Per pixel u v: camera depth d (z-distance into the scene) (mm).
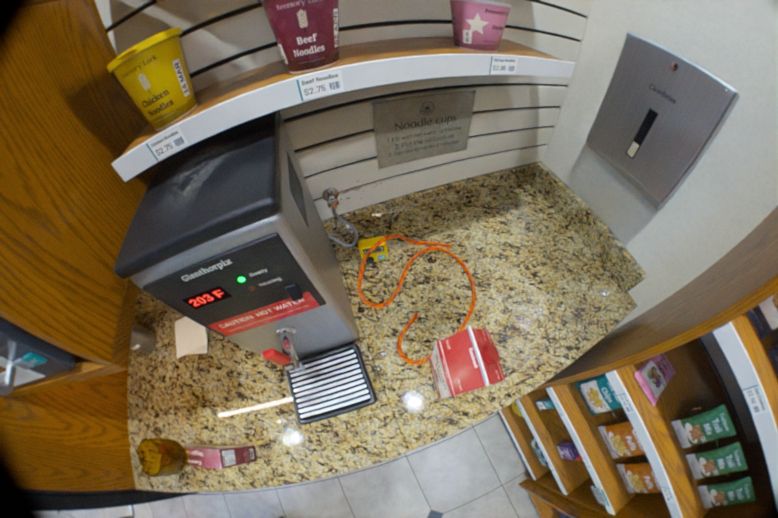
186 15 194
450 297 646
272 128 285
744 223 241
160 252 175
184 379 489
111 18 117
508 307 622
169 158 276
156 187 232
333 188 603
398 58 247
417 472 1011
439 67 272
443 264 705
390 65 251
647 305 558
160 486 290
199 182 225
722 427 170
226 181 220
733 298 156
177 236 179
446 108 539
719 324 167
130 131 233
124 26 142
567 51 484
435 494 932
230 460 319
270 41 297
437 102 519
